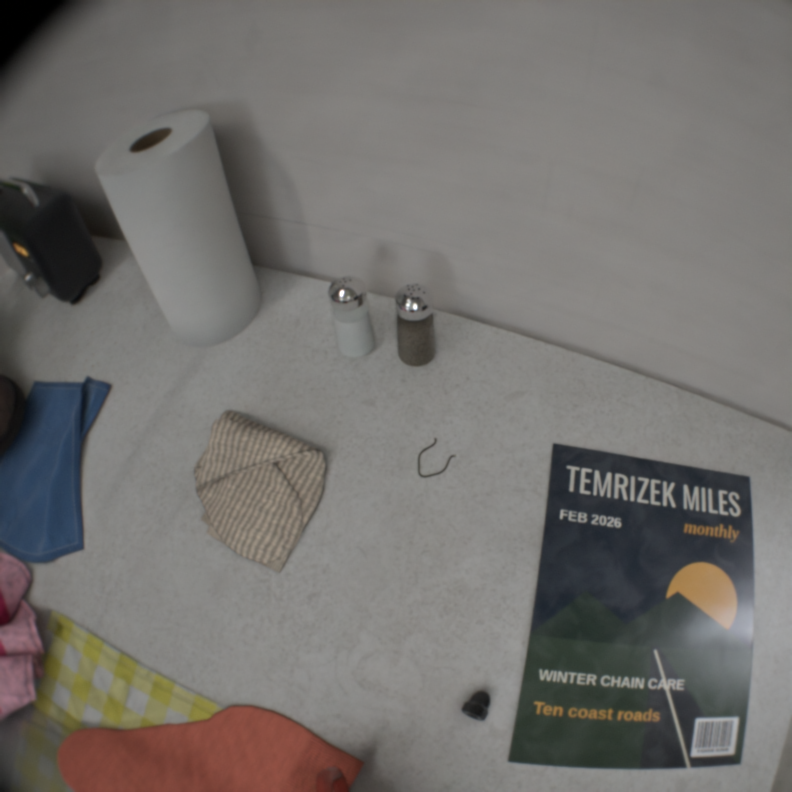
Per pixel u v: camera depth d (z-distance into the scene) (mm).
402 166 412
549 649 370
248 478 420
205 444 455
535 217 413
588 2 238
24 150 503
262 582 395
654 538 415
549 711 346
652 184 343
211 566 398
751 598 386
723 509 428
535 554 414
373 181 436
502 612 390
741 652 363
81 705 320
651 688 352
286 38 319
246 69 353
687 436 471
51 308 551
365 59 326
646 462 451
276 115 395
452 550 414
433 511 430
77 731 296
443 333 523
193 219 383
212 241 417
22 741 287
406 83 338
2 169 554
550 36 271
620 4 231
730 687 348
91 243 521
